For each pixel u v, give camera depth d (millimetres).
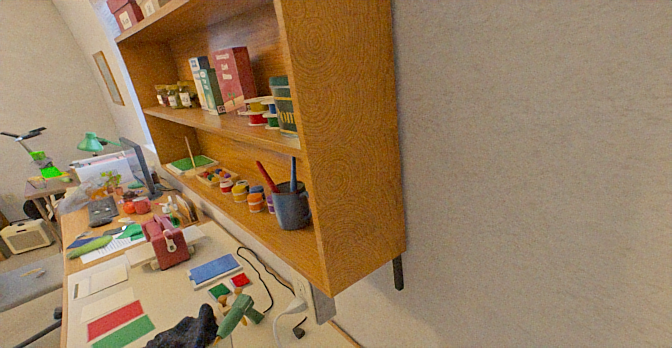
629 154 375
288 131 580
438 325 695
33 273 2234
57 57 4085
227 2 702
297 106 464
